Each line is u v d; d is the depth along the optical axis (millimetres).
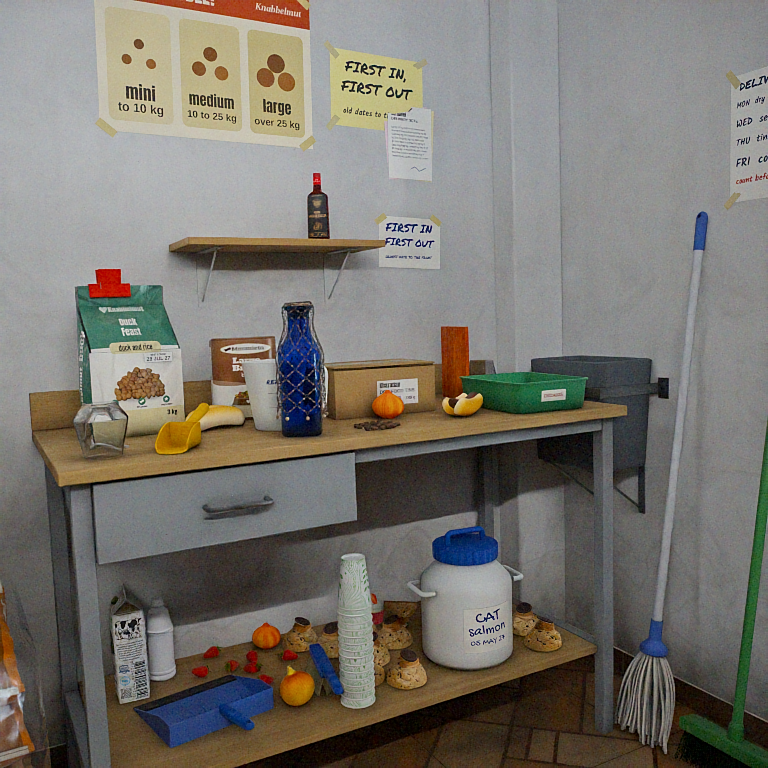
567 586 2510
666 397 2091
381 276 2236
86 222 1844
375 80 2182
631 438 2090
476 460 2440
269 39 2029
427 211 2296
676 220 2023
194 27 1934
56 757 1881
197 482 1409
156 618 1842
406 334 2288
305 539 2174
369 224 2206
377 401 1789
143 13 1873
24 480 1815
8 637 1350
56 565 1791
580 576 2451
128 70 1866
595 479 1938
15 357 1789
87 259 1851
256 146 2033
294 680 1698
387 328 2256
